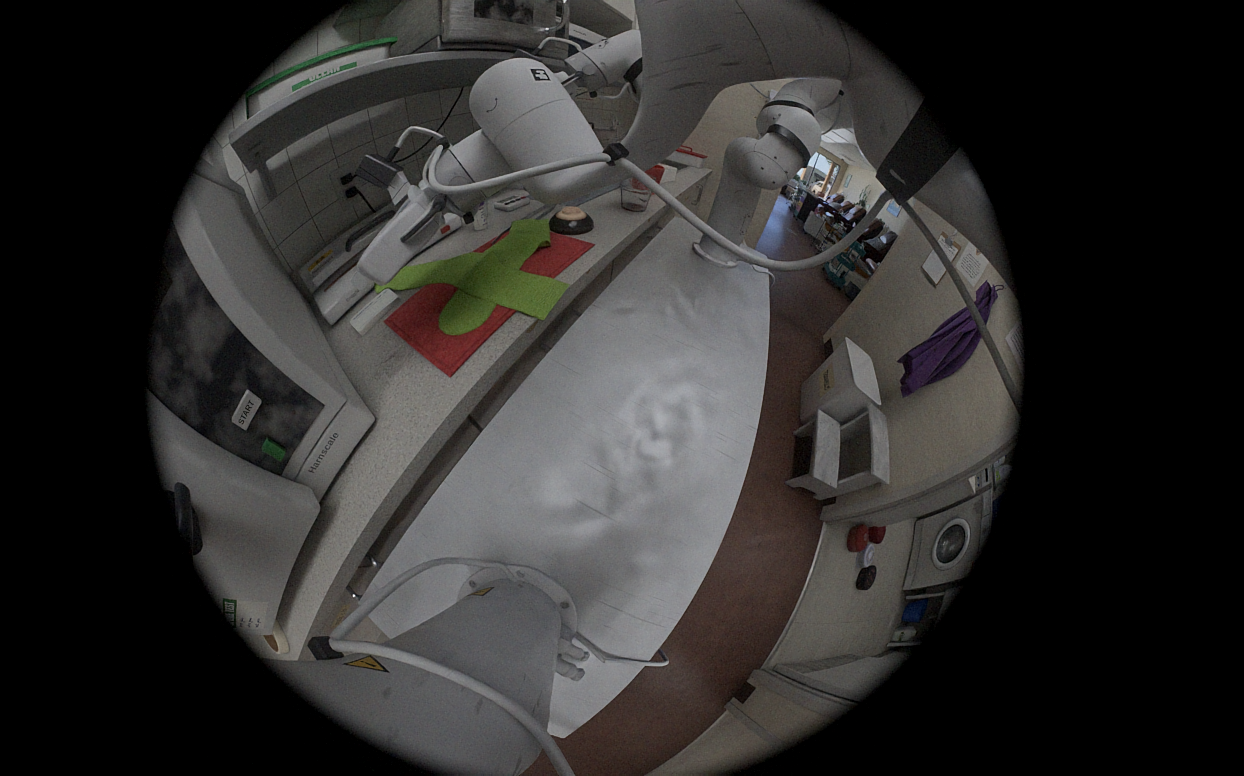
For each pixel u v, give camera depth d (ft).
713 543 0.693
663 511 0.774
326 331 1.000
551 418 0.967
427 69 0.458
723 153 3.511
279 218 0.612
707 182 4.262
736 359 1.161
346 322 1.036
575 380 1.066
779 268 0.350
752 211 1.273
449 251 1.381
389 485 0.623
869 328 3.200
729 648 1.650
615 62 0.523
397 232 0.462
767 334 1.281
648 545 0.706
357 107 0.506
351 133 0.714
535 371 1.084
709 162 3.854
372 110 0.703
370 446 0.687
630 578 0.638
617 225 1.585
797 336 5.210
